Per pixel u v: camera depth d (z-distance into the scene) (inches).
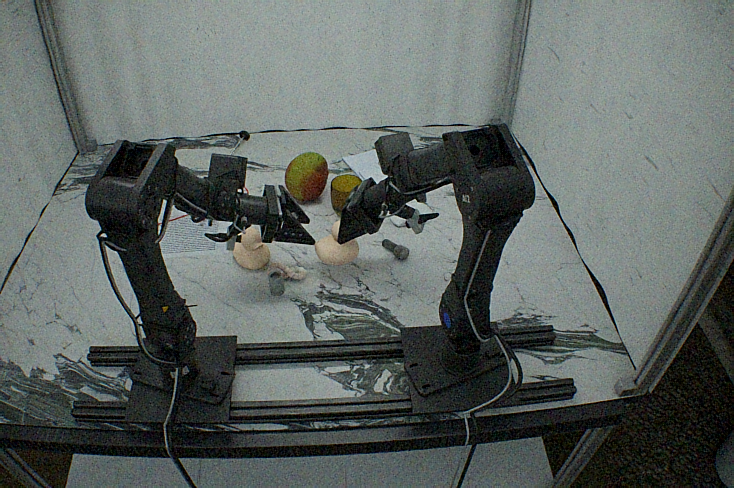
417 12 55.11
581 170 46.39
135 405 34.02
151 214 26.54
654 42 32.46
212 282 44.91
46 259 47.01
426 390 34.86
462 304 31.10
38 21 49.97
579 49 44.30
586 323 41.27
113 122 61.29
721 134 26.57
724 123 26.18
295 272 45.54
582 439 43.01
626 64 36.81
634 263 38.10
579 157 46.46
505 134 26.97
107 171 27.05
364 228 41.10
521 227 50.32
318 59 58.22
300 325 41.46
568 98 47.81
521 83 59.35
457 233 49.65
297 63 58.48
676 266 32.28
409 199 38.44
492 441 35.58
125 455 34.30
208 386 34.56
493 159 28.06
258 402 34.84
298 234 40.81
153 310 30.67
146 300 30.23
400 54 58.56
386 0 54.03
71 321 41.30
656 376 34.37
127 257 27.90
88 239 49.19
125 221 25.66
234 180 37.11
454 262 46.73
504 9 55.26
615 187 40.44
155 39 54.83
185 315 33.11
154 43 55.12
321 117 63.26
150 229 27.43
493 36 57.30
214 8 53.37
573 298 43.36
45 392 35.91
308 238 41.28
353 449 34.96
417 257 47.22
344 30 56.29
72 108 57.57
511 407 35.73
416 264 46.55
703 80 27.75
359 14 54.85
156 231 28.20
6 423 33.62
